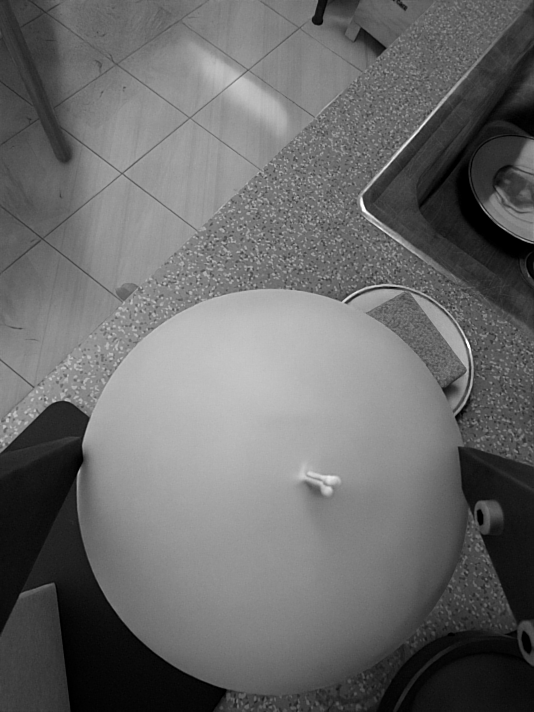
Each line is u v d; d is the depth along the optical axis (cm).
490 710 32.4
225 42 179.0
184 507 8.5
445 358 38.7
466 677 32.8
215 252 43.0
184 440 8.8
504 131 79.2
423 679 32.1
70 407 36.0
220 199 154.6
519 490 7.9
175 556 8.6
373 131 51.2
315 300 11.3
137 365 10.6
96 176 150.1
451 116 53.5
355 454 8.7
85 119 156.8
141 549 8.9
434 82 55.3
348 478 8.5
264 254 43.7
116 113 159.7
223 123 165.6
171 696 30.9
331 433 8.7
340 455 8.6
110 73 165.1
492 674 33.2
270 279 43.0
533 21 62.0
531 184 75.2
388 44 182.0
